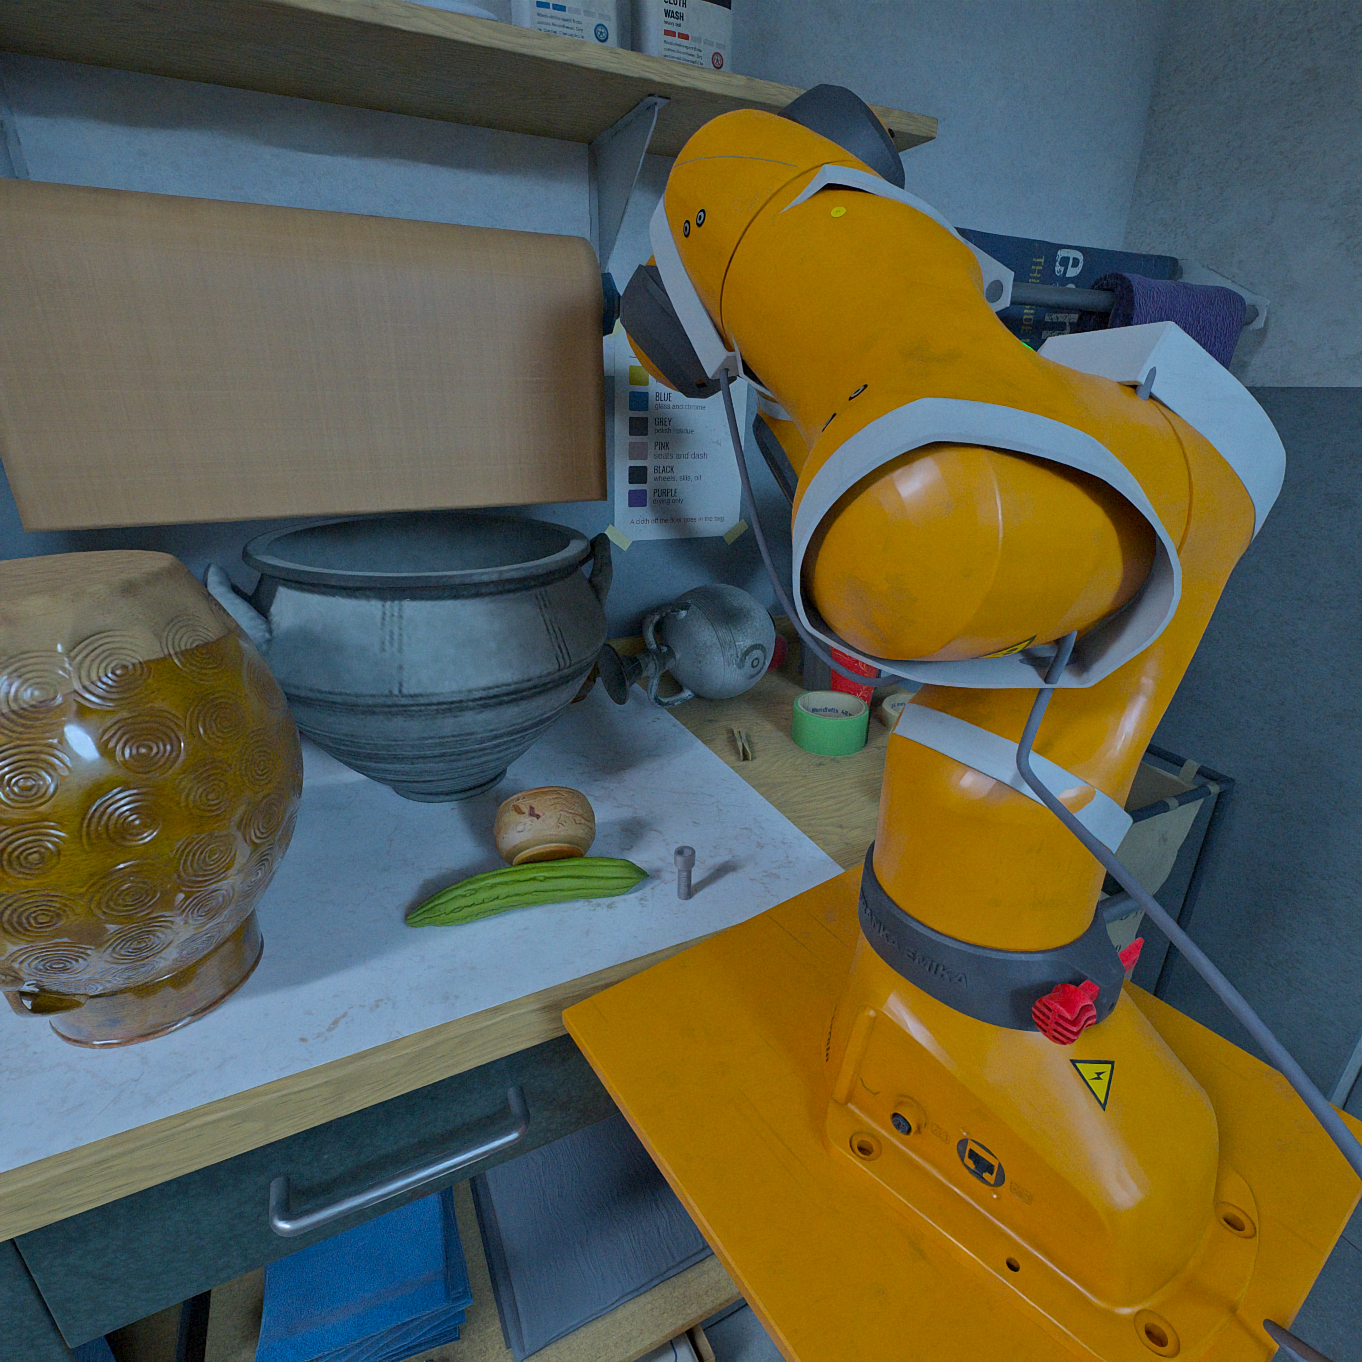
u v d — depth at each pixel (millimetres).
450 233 595
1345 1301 1111
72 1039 473
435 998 516
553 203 889
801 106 462
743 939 540
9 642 364
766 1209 362
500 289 607
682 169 400
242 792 440
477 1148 513
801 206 344
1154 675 315
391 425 605
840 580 253
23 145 680
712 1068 437
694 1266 930
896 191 348
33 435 509
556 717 732
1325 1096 1225
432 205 836
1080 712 324
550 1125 590
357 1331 791
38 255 481
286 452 578
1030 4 1078
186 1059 467
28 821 365
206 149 736
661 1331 866
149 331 518
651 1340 858
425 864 660
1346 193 1028
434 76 694
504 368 629
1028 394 242
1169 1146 324
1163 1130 327
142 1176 424
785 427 699
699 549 1140
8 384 495
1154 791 1301
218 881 439
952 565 228
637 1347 851
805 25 949
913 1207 356
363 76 697
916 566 232
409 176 817
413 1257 864
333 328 565
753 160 365
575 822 612
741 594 966
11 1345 456
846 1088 398
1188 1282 327
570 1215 975
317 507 601
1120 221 1292
